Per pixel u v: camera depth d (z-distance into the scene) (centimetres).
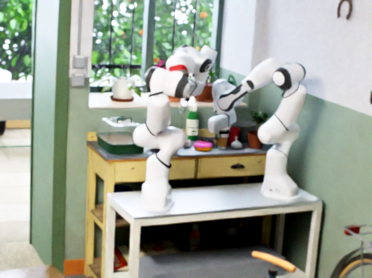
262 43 484.1
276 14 469.4
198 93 427.9
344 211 410.2
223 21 517.4
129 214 382.0
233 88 435.1
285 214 466.8
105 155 422.2
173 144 389.7
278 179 422.1
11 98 704.7
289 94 407.5
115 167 420.4
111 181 423.2
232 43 506.4
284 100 410.6
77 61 437.5
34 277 351.9
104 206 427.5
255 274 423.3
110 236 413.0
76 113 447.8
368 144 389.3
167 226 487.0
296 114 411.9
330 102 419.6
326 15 420.1
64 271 465.8
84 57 438.8
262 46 484.5
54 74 439.4
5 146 717.8
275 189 422.7
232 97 424.3
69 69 440.4
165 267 406.6
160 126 379.6
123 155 424.7
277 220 458.6
